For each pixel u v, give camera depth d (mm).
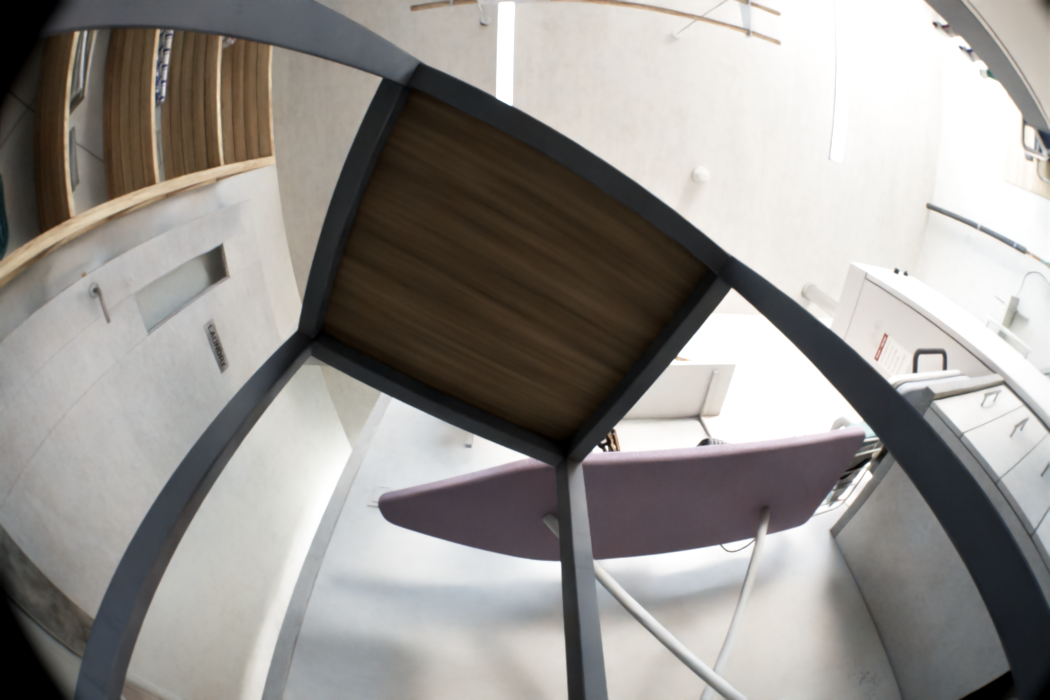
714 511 714
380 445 1244
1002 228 1115
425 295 415
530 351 458
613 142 1775
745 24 849
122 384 667
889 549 616
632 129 1738
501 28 1382
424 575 831
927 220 1899
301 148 1650
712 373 1321
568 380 483
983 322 1419
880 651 483
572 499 454
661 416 1420
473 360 462
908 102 1431
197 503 194
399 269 397
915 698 273
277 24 90
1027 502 236
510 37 1413
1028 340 969
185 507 173
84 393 474
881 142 1640
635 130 1740
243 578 1255
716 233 2041
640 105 1668
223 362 1287
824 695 444
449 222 373
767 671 557
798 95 1565
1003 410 487
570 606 333
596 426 489
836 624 613
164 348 902
